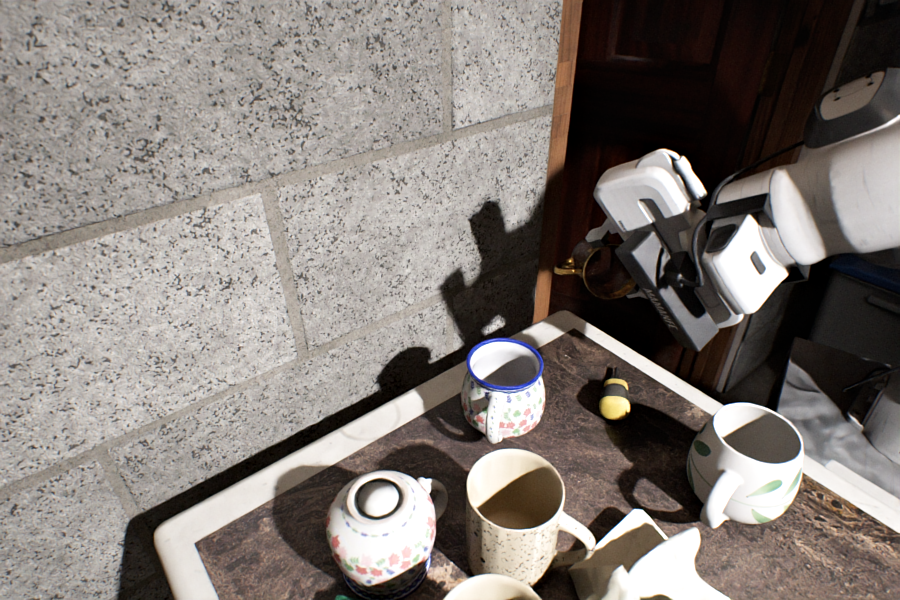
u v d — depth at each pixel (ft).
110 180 1.536
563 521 1.515
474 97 2.183
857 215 1.365
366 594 1.610
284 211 1.905
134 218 1.624
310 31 1.690
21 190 1.422
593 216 5.820
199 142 1.635
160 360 1.867
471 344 2.898
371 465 2.015
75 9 1.330
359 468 2.004
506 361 2.174
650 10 4.616
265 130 1.739
